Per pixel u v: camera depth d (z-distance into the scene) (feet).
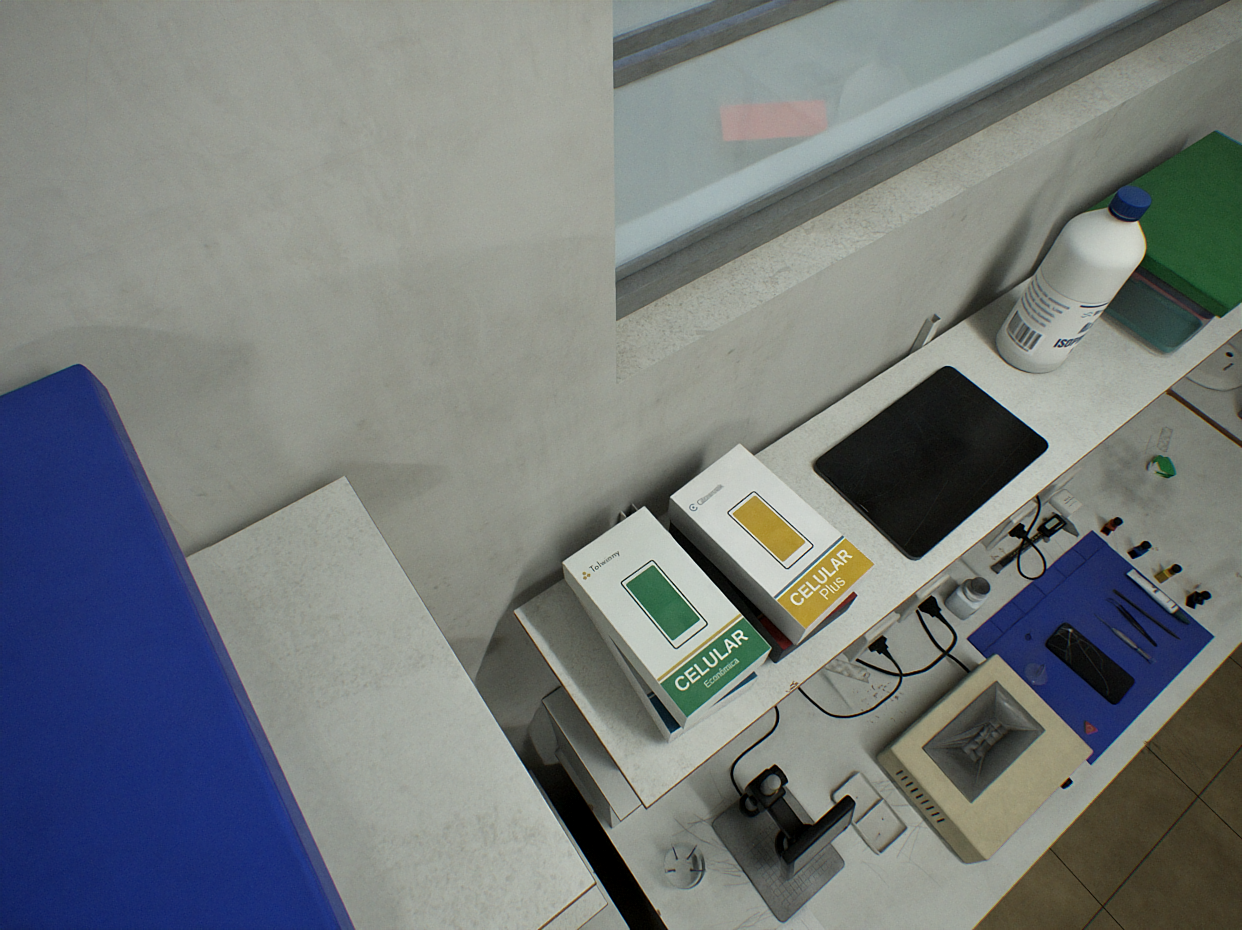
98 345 1.029
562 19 1.108
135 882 0.638
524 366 1.646
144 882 0.638
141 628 0.756
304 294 1.172
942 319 3.183
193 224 0.992
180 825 0.662
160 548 0.804
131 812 0.666
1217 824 6.736
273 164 1.000
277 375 1.252
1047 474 2.808
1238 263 2.880
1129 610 5.057
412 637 1.296
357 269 1.200
